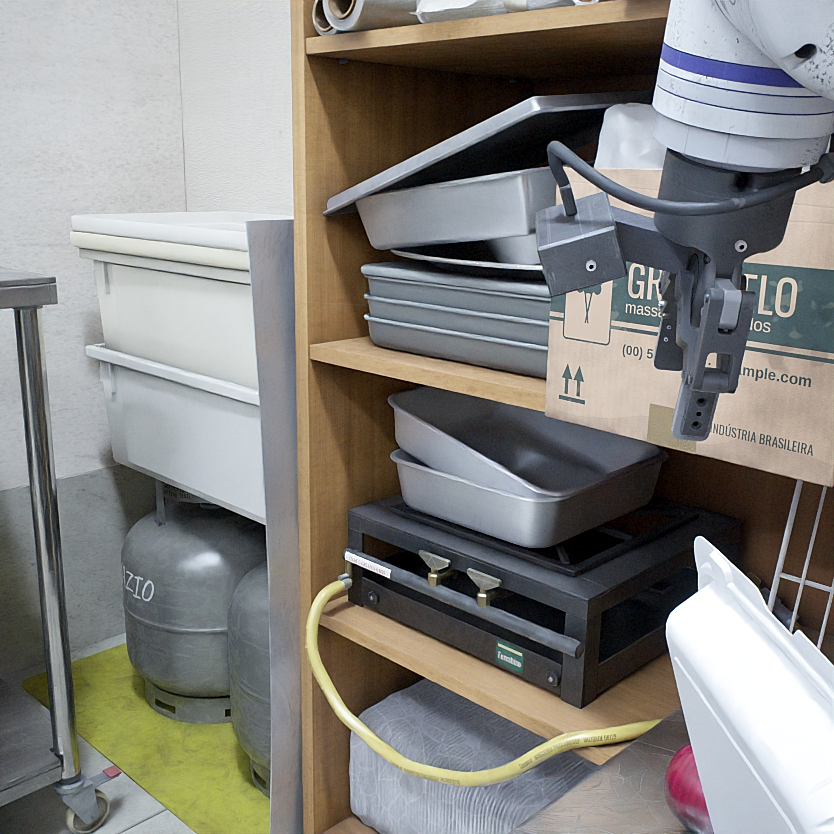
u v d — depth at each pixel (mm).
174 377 1728
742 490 1383
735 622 409
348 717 1288
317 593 1384
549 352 915
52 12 1953
